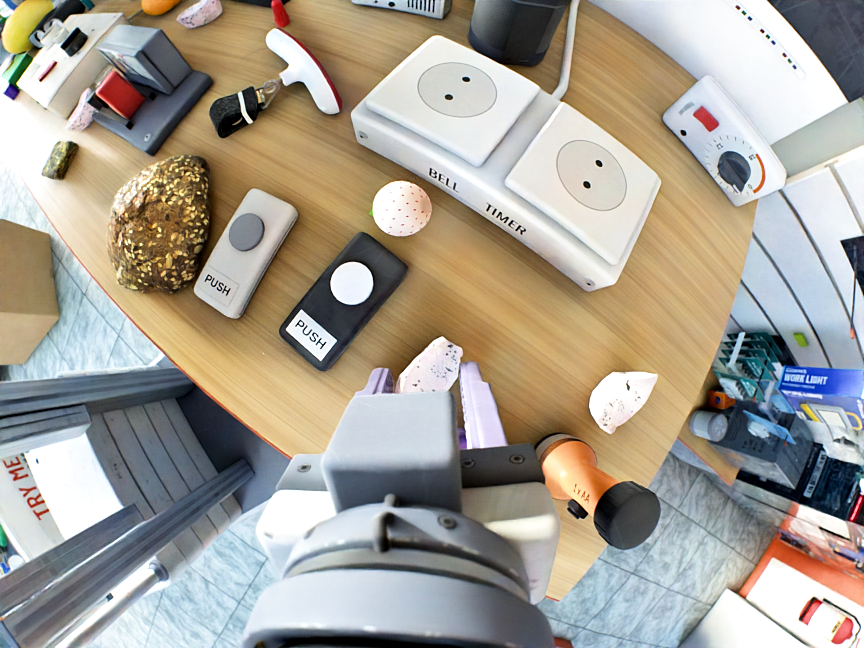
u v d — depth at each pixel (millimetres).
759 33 128
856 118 97
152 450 677
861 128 98
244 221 208
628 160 191
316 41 231
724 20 149
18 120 207
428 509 77
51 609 167
